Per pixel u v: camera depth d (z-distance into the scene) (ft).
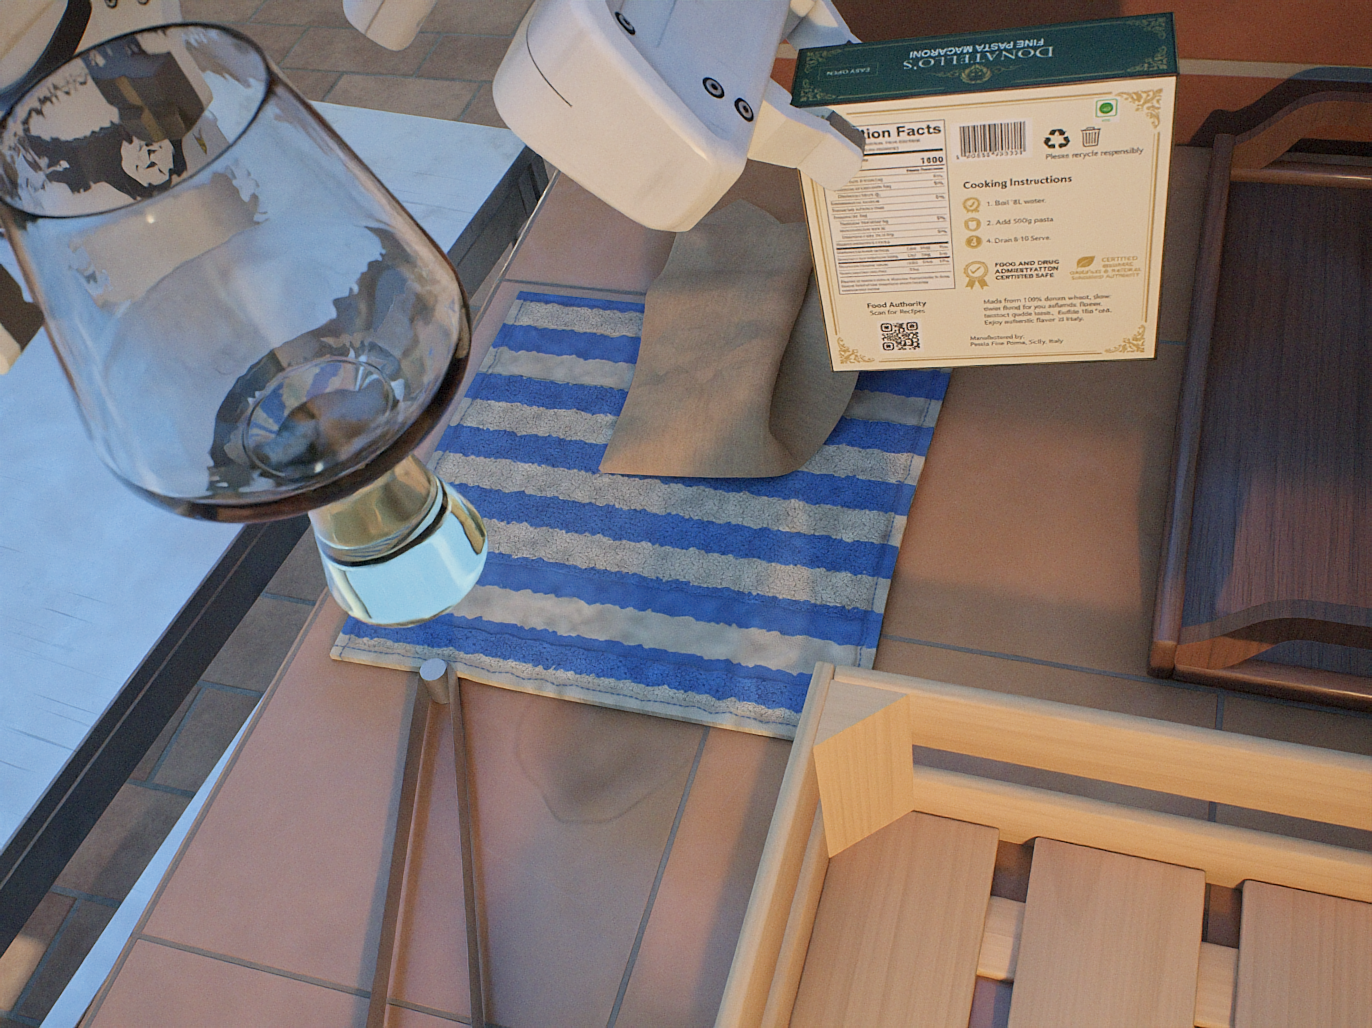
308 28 9.021
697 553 2.147
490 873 1.867
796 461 2.229
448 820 1.927
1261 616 1.758
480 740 2.002
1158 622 1.859
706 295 2.383
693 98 1.369
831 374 2.264
